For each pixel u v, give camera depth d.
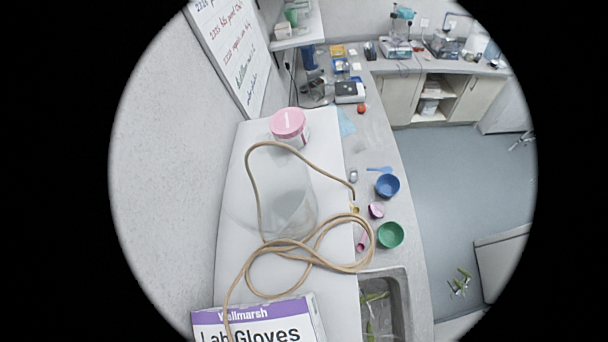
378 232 0.721
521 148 1.770
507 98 1.410
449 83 1.696
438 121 1.999
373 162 0.947
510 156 1.749
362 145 1.004
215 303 0.284
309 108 1.182
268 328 0.205
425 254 1.464
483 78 1.340
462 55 1.346
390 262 0.717
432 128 2.076
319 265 0.304
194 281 0.258
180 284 0.226
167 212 0.234
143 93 0.195
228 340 0.198
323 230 0.325
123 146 0.167
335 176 0.345
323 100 1.211
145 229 0.189
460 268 1.324
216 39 0.362
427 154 1.922
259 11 0.677
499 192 1.586
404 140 2.043
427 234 1.543
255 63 0.611
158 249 0.204
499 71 1.223
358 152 0.986
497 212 1.498
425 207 1.662
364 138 1.024
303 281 0.290
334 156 0.403
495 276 1.051
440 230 1.537
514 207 1.476
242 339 0.199
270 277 0.302
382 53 1.433
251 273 0.308
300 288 0.289
